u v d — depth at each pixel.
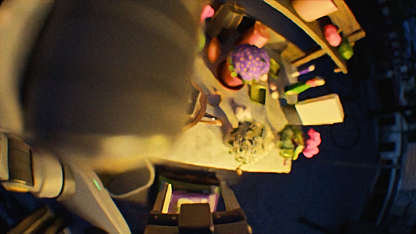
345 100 1.664
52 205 0.190
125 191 0.885
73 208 0.228
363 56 2.543
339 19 0.324
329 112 0.430
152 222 0.115
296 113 0.590
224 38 0.552
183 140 0.495
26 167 0.097
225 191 0.195
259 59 0.381
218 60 0.578
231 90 0.555
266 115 0.629
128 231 0.324
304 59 0.657
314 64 2.340
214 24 0.489
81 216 0.233
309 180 1.926
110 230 0.260
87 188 0.263
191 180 1.186
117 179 0.878
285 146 0.477
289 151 0.476
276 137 0.541
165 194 0.184
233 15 0.420
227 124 0.558
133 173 0.930
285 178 1.722
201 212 0.115
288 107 0.617
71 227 0.198
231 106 0.573
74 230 0.203
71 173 0.245
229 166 0.541
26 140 0.647
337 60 0.381
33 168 0.125
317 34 0.332
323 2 0.213
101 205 0.270
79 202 0.242
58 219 0.161
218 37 0.543
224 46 0.598
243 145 0.379
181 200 0.945
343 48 0.348
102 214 0.264
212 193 1.068
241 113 0.568
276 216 1.619
